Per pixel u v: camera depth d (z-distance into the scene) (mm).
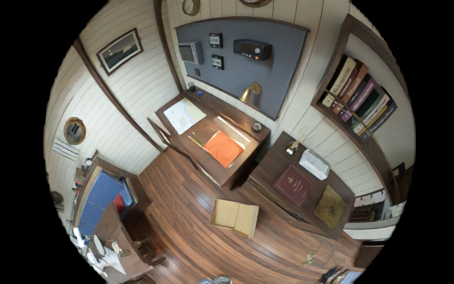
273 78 502
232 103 1018
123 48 436
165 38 694
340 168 535
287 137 756
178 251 938
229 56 569
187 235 1084
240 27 362
